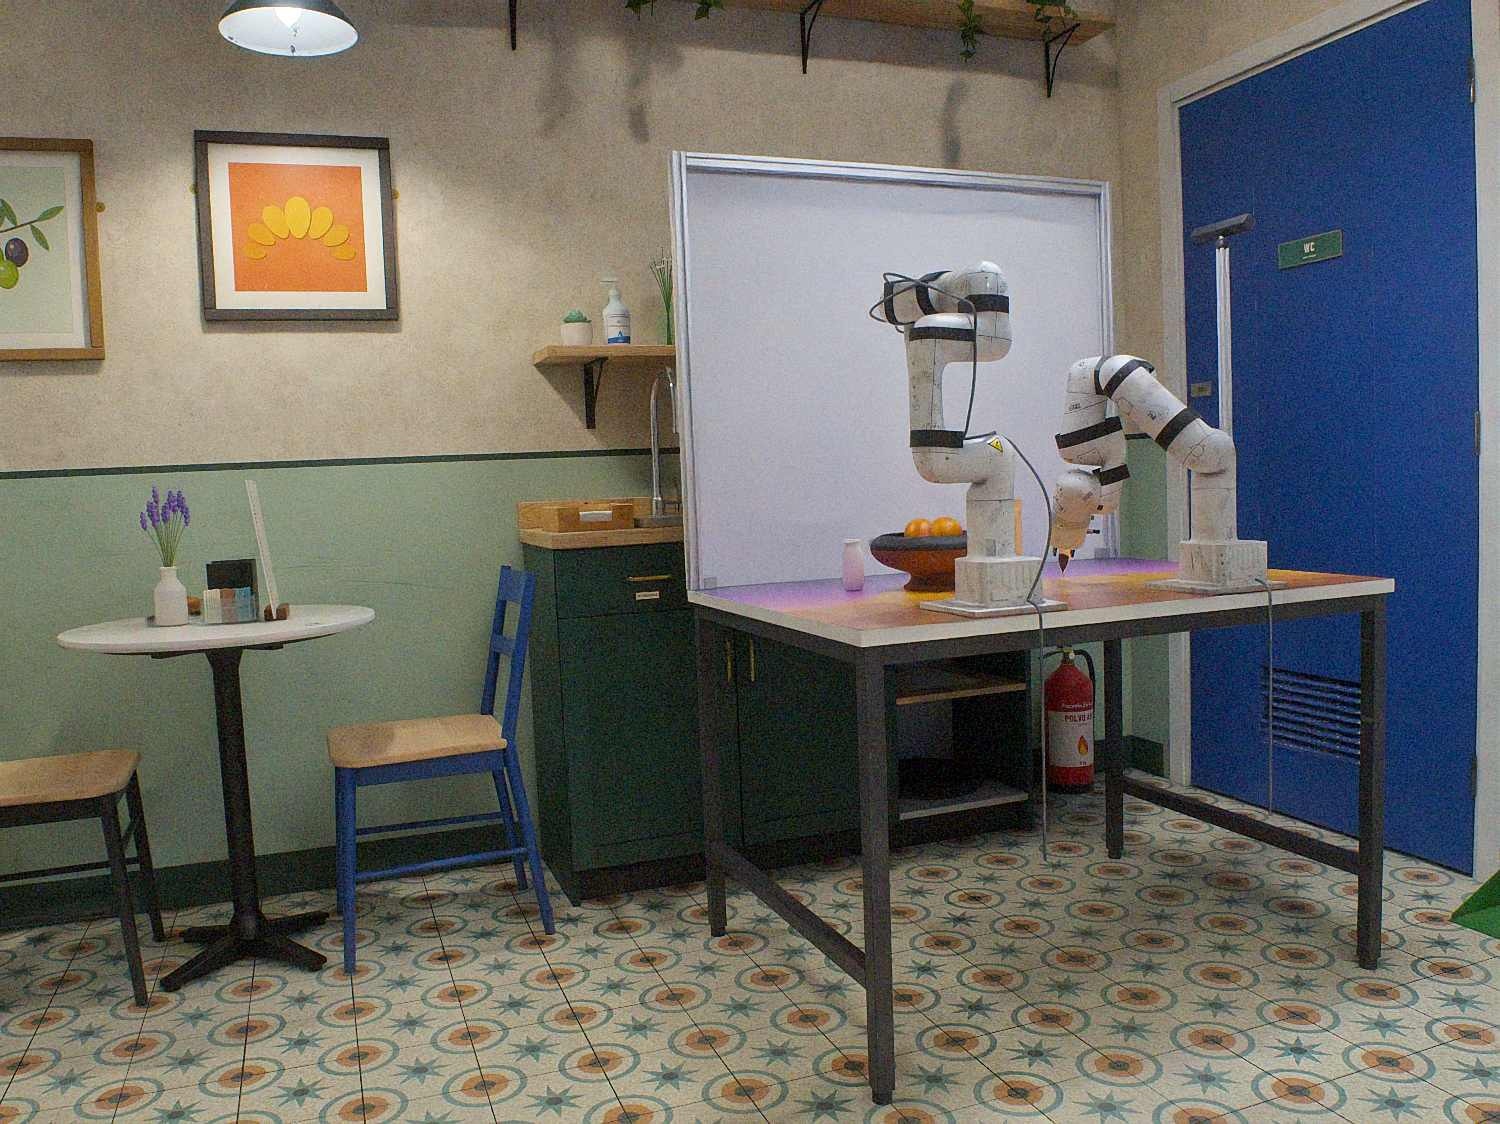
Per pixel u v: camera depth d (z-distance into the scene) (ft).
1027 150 11.892
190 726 9.452
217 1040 7.120
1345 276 9.705
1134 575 8.140
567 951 8.384
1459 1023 6.642
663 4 10.476
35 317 8.855
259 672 9.618
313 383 9.635
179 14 9.097
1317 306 10.009
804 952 8.207
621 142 10.420
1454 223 8.704
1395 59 9.059
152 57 9.049
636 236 10.520
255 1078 6.636
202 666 9.459
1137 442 12.379
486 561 10.224
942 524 7.544
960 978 7.666
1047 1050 6.644
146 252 9.129
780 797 9.789
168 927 9.062
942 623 6.058
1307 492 10.265
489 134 10.012
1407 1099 5.882
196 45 9.156
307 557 9.700
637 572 9.219
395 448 9.898
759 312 8.538
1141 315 12.174
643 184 10.514
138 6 8.988
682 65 10.573
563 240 10.292
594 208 10.372
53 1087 6.547
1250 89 10.519
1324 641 10.192
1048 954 7.977
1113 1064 6.443
